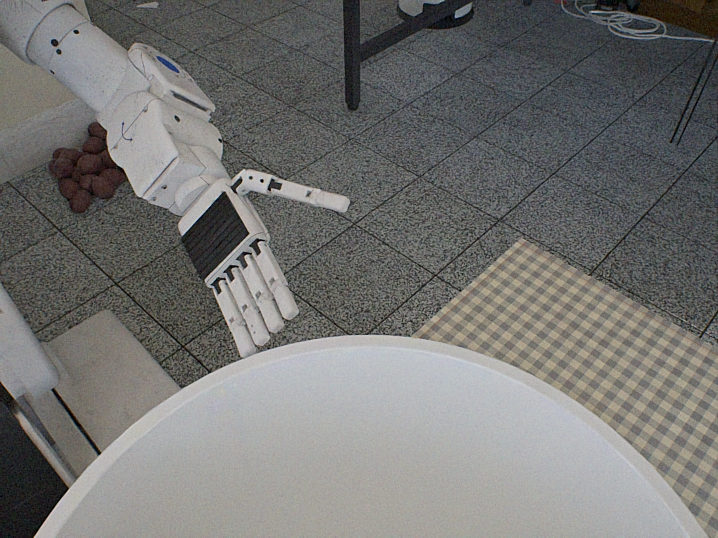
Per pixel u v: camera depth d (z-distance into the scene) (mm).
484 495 384
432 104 2317
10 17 639
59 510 266
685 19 2723
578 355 659
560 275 739
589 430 294
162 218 1874
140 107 618
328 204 553
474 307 705
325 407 357
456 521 420
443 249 1779
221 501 366
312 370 333
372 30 2741
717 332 1568
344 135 2182
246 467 364
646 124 2221
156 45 2647
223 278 609
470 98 2346
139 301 1644
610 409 613
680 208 1902
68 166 1888
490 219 1868
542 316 696
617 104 2314
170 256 1761
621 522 297
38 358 643
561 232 1828
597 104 2314
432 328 684
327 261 1746
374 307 1628
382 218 1872
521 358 656
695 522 262
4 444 669
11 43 655
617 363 651
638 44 2644
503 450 348
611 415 608
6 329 599
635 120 2239
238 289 584
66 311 1621
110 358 1059
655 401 619
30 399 1006
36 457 695
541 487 341
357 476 411
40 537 258
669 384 633
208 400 312
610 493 298
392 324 1589
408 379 341
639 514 284
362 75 2467
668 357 656
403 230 1835
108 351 1069
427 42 2661
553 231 1831
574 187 1974
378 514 446
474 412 342
